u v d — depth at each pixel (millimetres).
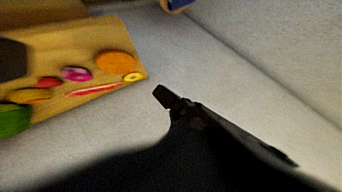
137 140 249
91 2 432
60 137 232
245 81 382
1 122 128
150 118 276
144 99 298
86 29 91
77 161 217
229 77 380
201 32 480
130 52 156
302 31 265
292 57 316
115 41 121
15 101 110
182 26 481
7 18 250
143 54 373
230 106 326
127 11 474
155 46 399
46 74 117
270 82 397
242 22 356
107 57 130
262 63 398
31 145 219
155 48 394
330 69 272
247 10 323
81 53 113
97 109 268
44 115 217
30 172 201
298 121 336
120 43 128
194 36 459
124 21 440
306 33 262
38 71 108
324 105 336
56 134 233
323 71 285
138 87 312
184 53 403
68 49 101
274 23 296
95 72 161
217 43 460
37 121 229
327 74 283
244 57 439
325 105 334
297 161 279
